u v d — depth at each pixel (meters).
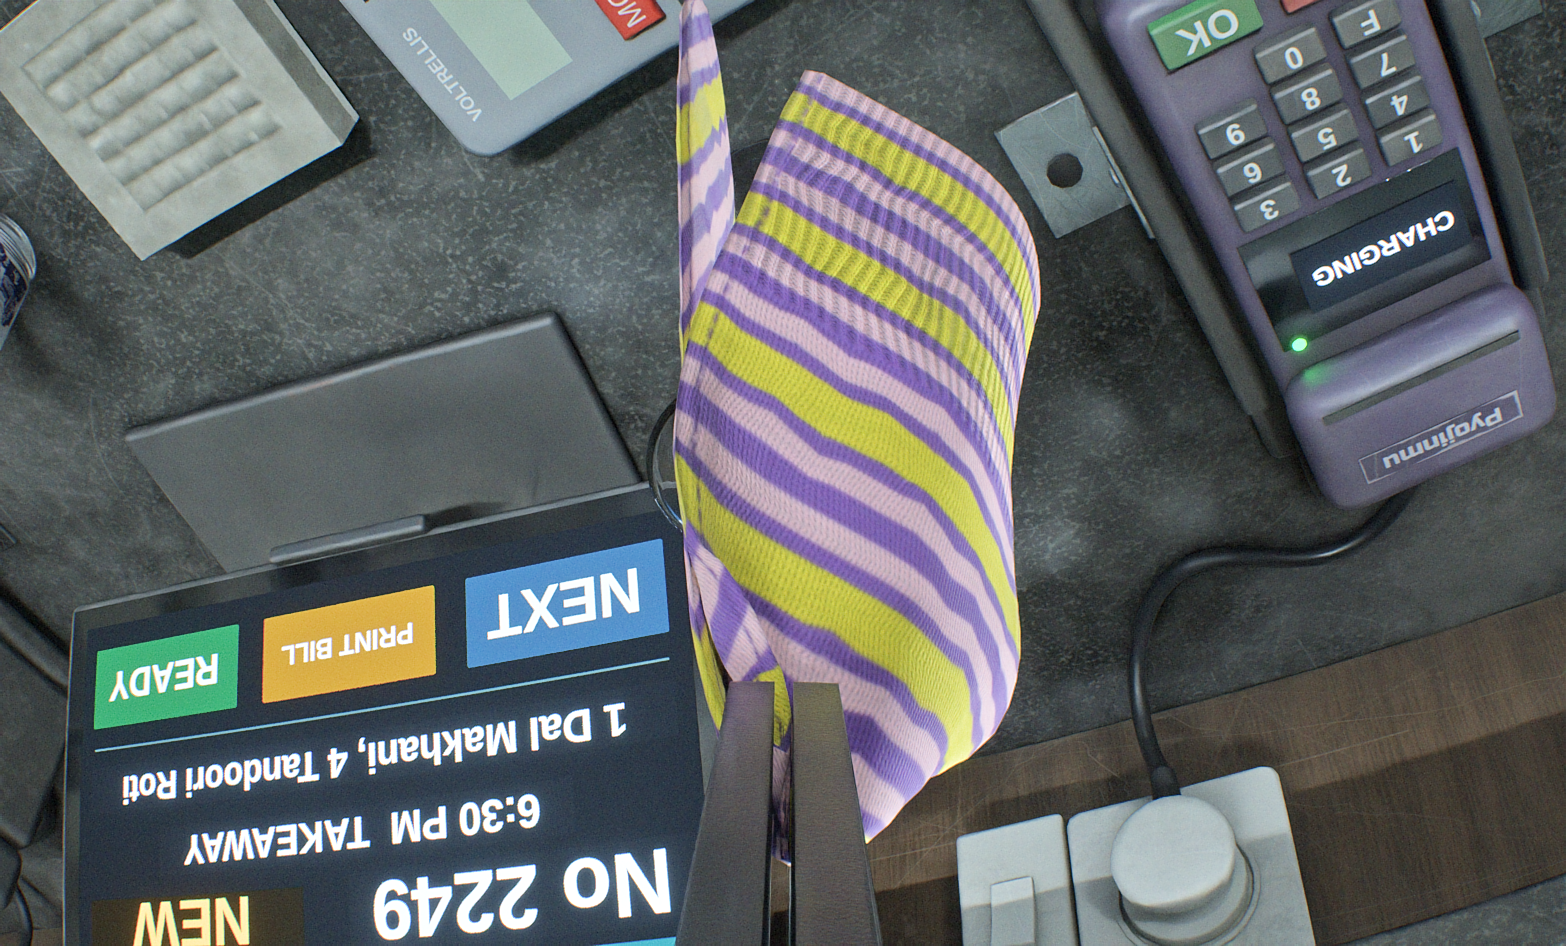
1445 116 0.315
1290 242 0.343
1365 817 0.470
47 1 0.327
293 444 0.450
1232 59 0.309
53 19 0.331
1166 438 0.445
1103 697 0.539
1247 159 0.323
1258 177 0.326
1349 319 0.359
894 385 0.168
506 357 0.422
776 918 0.552
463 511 0.469
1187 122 0.322
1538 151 0.363
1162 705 0.542
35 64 0.341
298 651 0.420
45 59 0.339
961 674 0.159
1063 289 0.406
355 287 0.412
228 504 0.470
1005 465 0.188
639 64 0.342
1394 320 0.359
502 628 0.401
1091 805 0.528
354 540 0.426
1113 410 0.437
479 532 0.417
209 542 0.484
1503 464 0.448
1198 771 0.517
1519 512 0.464
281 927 0.387
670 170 0.383
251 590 0.435
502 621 0.402
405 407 0.437
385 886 0.382
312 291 0.414
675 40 0.337
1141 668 0.501
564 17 0.332
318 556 0.432
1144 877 0.424
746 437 0.154
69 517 0.487
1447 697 0.488
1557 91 0.348
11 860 0.469
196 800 0.412
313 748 0.406
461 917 0.372
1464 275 0.347
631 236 0.398
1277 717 0.518
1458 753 0.469
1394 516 0.457
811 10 0.348
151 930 0.399
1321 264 0.347
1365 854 0.460
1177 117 0.321
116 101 0.350
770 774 0.108
